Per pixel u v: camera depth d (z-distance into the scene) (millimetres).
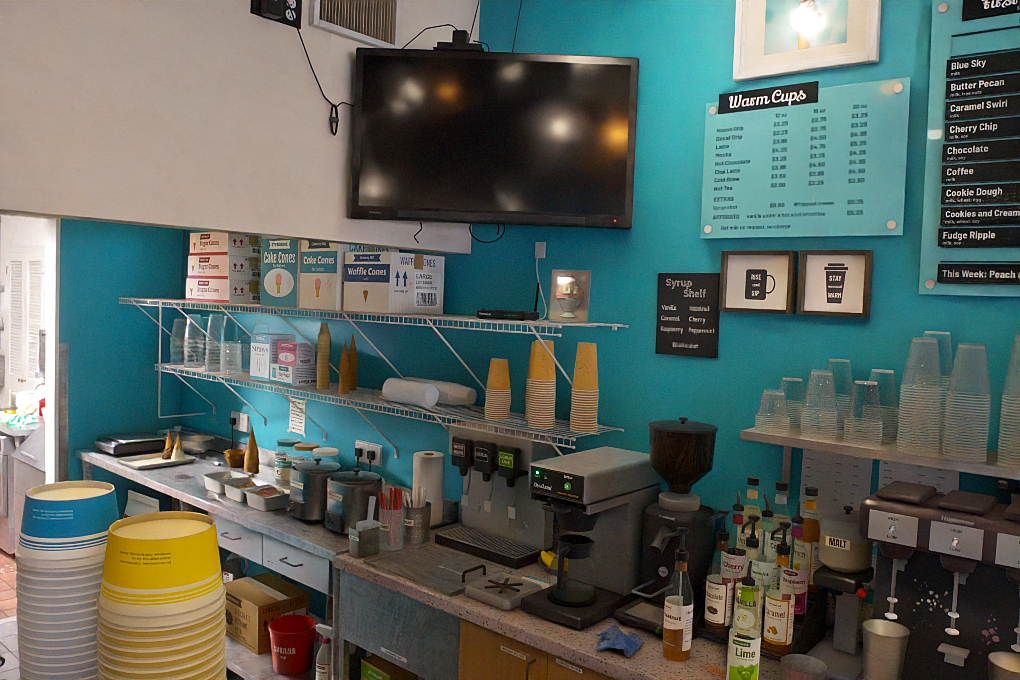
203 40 2292
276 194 2514
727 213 2470
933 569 1795
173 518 710
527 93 2637
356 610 2735
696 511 2292
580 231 2864
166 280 4689
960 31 2036
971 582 1743
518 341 3058
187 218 2292
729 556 2219
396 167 2650
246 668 3292
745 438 2205
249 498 3339
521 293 3045
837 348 2282
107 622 629
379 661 2816
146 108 2179
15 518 4842
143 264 4576
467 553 2849
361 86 2638
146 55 2168
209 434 4527
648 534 2329
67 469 4314
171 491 3597
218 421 4507
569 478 2221
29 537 699
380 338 3581
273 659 3270
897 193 2146
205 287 3927
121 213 2146
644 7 2678
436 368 3351
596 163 2648
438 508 3201
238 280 3839
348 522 2972
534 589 2433
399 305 3058
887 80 2157
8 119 1917
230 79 2366
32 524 699
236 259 3820
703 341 2536
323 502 3149
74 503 704
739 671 1839
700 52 2547
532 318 2762
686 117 2584
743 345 2469
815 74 2310
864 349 2233
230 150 2382
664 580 2296
